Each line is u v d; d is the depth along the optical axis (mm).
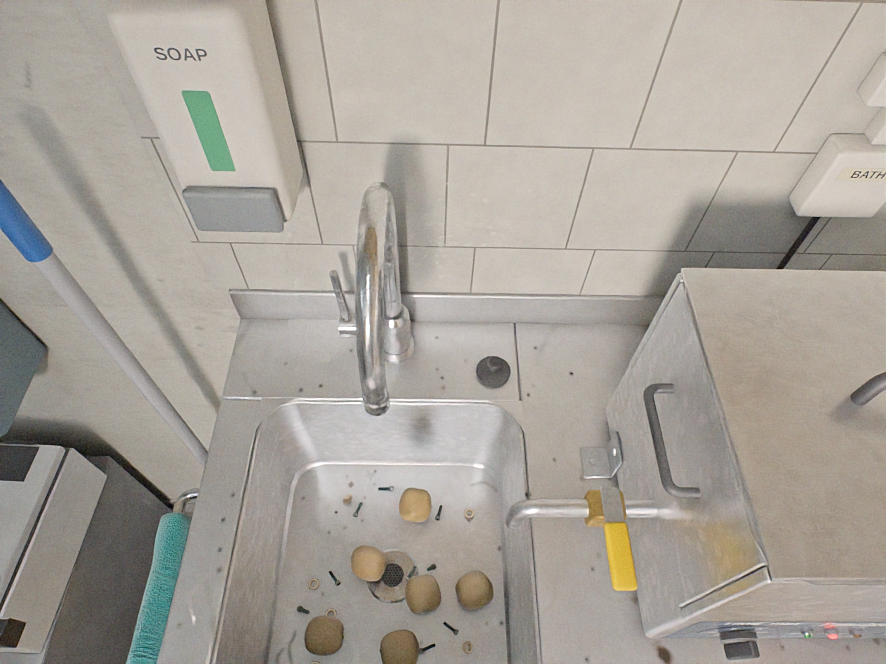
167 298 821
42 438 1206
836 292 516
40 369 980
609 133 586
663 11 487
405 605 801
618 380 797
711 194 653
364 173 627
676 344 534
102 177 643
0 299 822
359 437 847
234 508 684
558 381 793
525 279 774
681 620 519
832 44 511
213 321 867
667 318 555
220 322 869
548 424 757
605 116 570
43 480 1007
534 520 686
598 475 717
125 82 539
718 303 505
